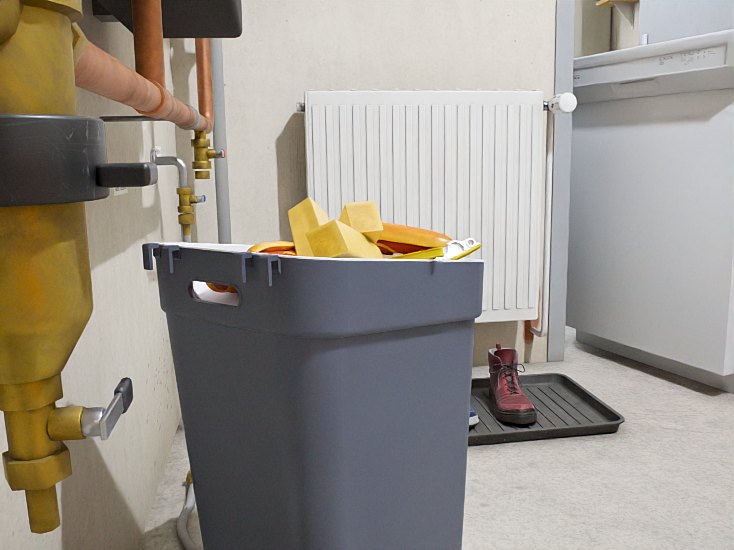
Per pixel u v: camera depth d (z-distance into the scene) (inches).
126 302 41.64
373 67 69.04
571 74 72.01
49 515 11.82
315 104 64.04
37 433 11.37
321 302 21.80
